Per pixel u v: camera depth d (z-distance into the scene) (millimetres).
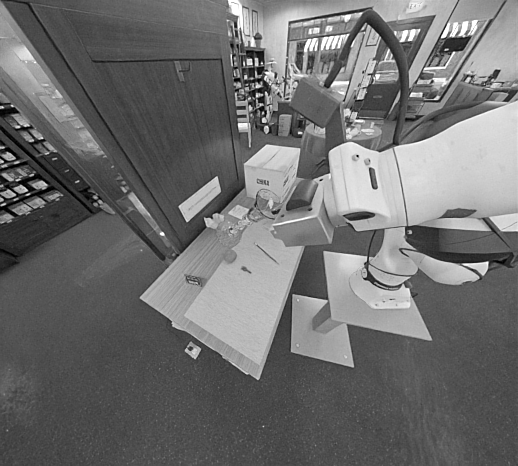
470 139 115
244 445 905
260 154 998
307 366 1125
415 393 1008
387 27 117
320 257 1743
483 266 332
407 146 147
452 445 868
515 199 109
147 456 897
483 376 1044
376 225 170
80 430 977
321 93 133
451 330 1225
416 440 885
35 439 962
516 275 1491
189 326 549
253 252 748
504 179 106
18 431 987
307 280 1568
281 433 927
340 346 1184
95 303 1523
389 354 1146
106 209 2410
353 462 848
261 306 578
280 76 5928
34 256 1977
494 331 1206
